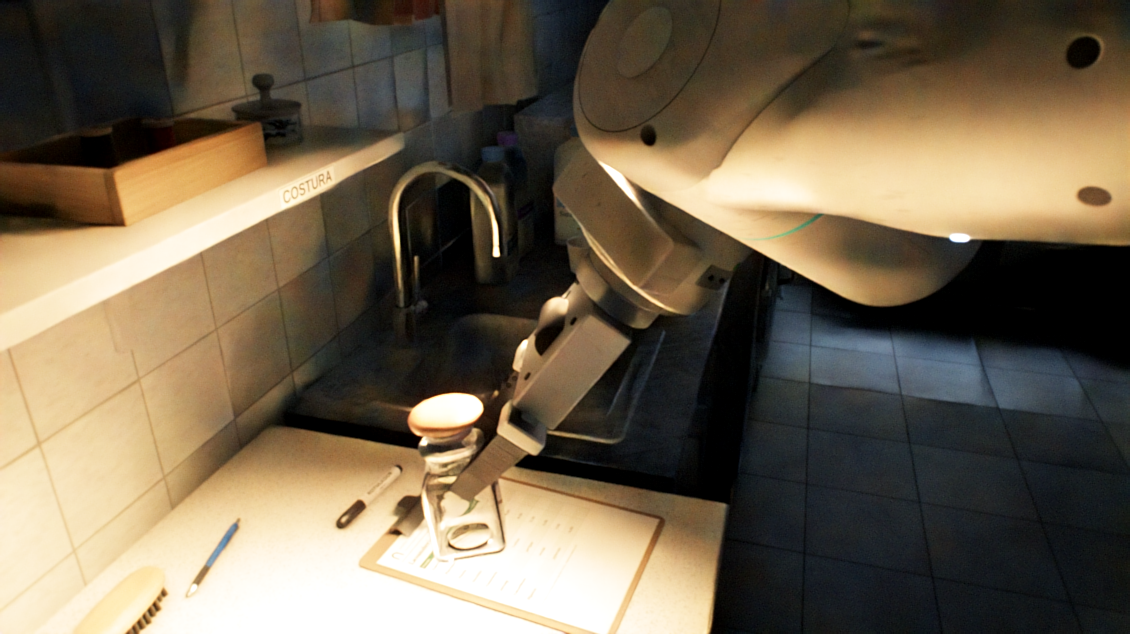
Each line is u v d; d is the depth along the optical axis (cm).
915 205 26.4
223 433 120.9
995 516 242.0
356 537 103.8
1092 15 20.3
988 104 22.6
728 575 220.2
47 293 52.4
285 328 133.2
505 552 100.5
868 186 26.9
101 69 92.5
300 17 127.3
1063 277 397.9
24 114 83.9
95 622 86.0
